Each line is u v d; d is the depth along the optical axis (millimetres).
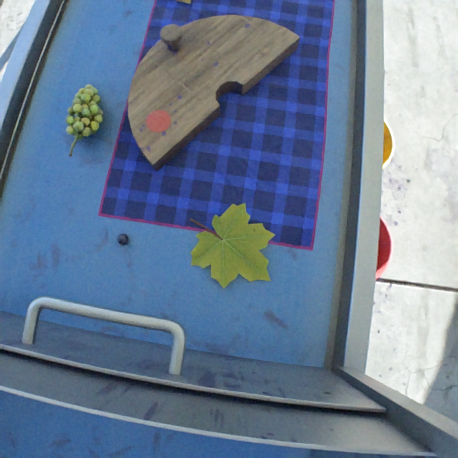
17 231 470
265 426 217
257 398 264
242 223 469
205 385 270
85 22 540
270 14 543
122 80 517
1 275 458
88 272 460
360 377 348
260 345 444
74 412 424
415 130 1505
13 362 253
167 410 220
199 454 416
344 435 214
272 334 447
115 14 543
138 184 484
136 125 468
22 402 425
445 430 190
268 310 453
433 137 1500
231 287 458
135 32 535
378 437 215
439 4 1660
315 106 510
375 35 502
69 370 267
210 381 286
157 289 457
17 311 448
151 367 301
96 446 416
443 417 218
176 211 477
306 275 462
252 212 477
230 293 457
